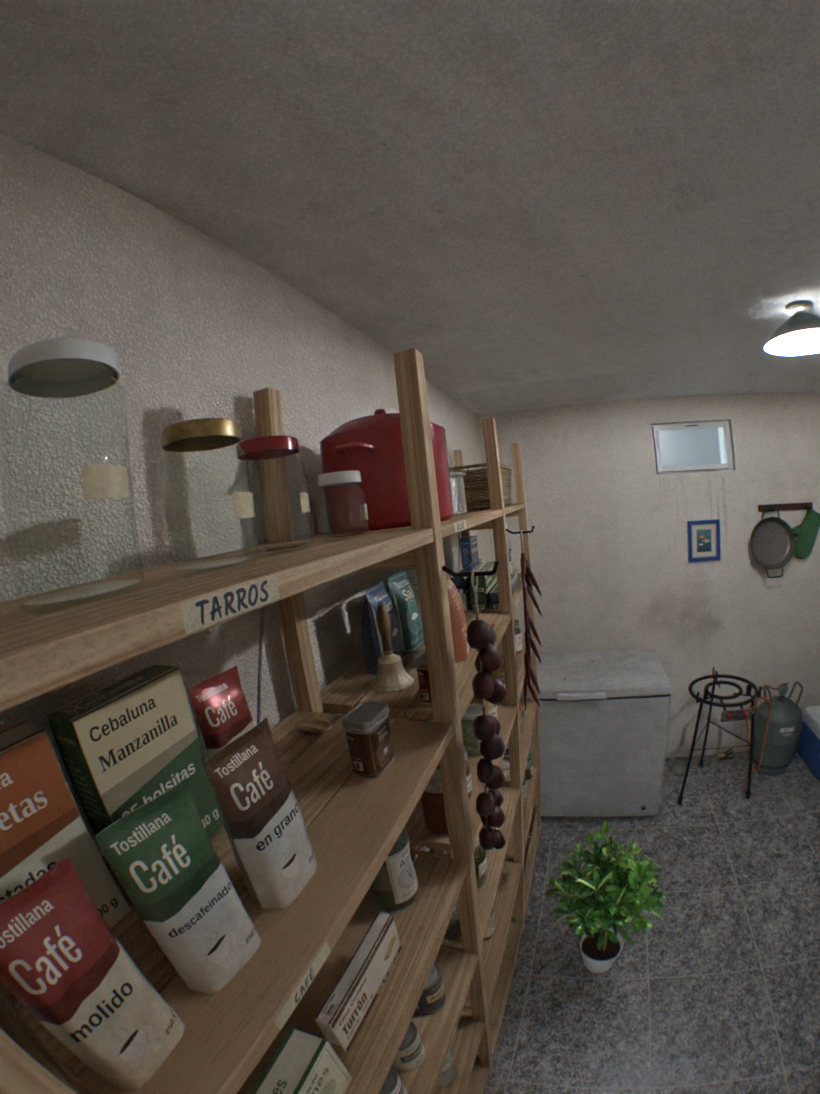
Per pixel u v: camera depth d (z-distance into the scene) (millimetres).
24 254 285
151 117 286
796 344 984
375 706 554
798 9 124
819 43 153
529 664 1264
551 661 2418
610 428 2373
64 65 163
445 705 654
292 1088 219
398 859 571
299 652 721
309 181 488
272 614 737
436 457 755
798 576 2138
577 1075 776
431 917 565
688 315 1066
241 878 342
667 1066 717
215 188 452
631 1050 819
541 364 1588
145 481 493
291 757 581
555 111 375
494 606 1328
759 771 2116
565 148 449
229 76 266
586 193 556
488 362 1527
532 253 767
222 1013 193
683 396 2211
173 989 205
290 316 805
